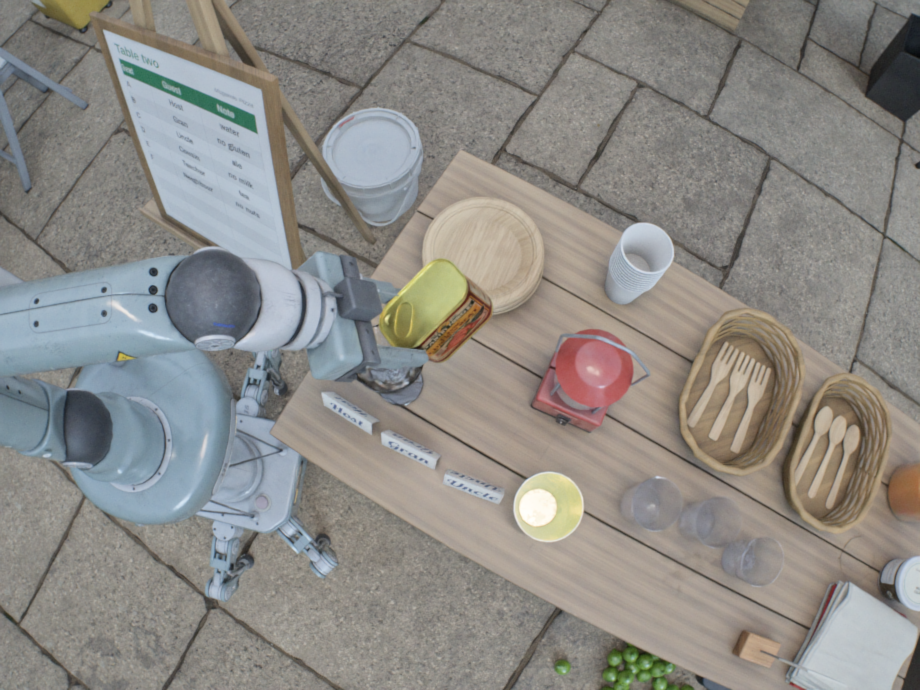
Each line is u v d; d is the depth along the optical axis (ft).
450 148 6.800
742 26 7.479
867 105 7.136
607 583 2.815
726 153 6.806
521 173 6.700
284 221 3.240
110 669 5.182
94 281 1.333
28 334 1.275
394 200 6.149
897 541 2.801
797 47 7.406
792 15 7.615
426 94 7.026
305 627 5.391
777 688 2.607
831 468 2.927
